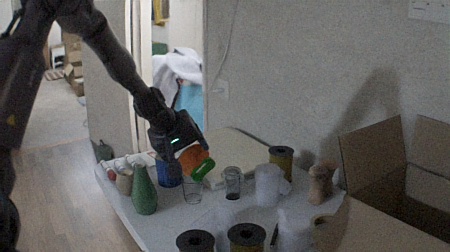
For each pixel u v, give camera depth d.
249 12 1.341
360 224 0.664
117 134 2.718
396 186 0.869
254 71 1.387
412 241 0.595
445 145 0.793
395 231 0.622
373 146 0.782
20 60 0.328
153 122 0.662
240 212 0.988
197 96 2.746
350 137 0.731
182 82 2.580
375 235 0.636
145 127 2.572
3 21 5.737
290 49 1.216
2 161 0.311
